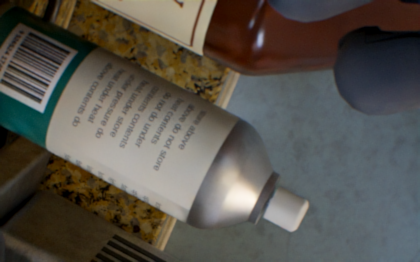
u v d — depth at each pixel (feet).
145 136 1.722
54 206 2.110
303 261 2.355
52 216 2.082
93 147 1.751
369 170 2.210
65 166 2.342
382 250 2.277
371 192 2.230
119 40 2.170
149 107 1.728
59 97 1.741
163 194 1.749
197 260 2.447
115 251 2.064
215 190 1.715
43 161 2.095
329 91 2.167
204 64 2.129
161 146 1.718
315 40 1.456
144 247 2.106
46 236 2.027
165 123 1.721
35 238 2.011
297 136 2.234
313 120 2.207
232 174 1.713
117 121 1.728
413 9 1.439
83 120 1.739
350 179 2.234
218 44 1.484
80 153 1.772
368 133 2.177
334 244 2.311
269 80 2.202
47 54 1.751
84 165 1.796
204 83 2.147
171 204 1.757
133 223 2.345
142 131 1.722
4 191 1.960
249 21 1.434
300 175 2.270
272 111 2.230
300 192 2.287
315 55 1.480
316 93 2.179
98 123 1.734
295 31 1.442
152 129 1.721
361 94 0.557
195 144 1.713
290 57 1.481
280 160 2.271
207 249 2.425
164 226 2.361
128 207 2.332
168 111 1.729
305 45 1.463
